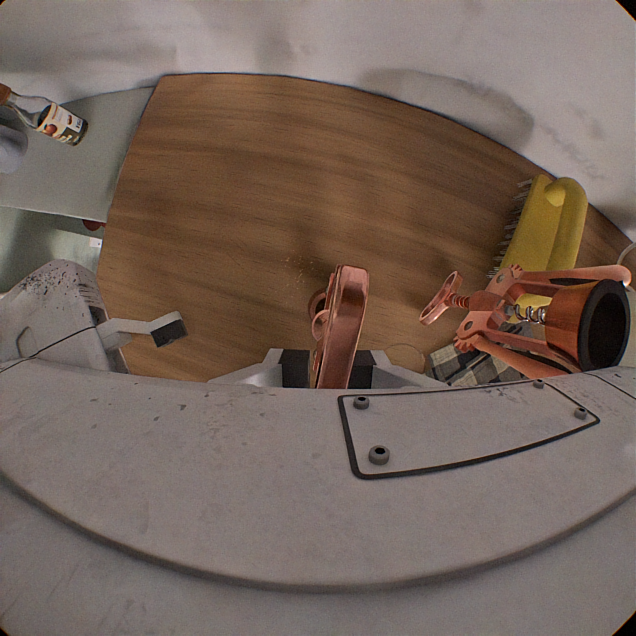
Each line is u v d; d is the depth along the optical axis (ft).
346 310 0.224
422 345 0.847
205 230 0.840
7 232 1.320
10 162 0.837
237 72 0.759
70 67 0.576
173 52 0.622
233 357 0.890
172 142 0.803
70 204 0.938
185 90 0.770
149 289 0.879
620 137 0.341
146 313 0.891
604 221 0.720
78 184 0.923
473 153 0.747
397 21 0.402
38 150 0.907
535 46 0.285
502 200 0.762
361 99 0.748
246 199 0.820
